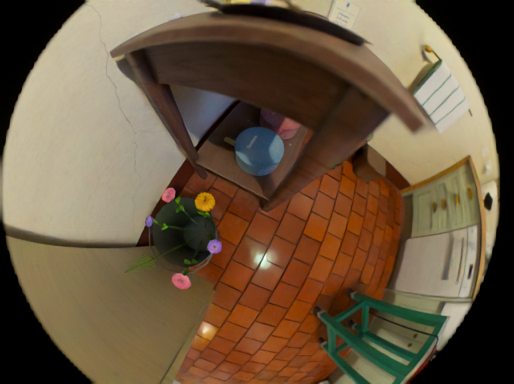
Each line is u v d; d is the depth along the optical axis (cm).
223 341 53.1
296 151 68.3
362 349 17.0
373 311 58.1
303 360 46.6
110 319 10.8
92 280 15.6
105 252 29.6
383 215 84.1
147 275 38.1
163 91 26.2
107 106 19.6
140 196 48.4
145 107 31.9
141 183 46.3
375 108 9.3
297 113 17.7
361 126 12.2
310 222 79.9
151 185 52.8
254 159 55.5
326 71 10.3
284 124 63.1
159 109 30.0
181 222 68.6
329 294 65.8
